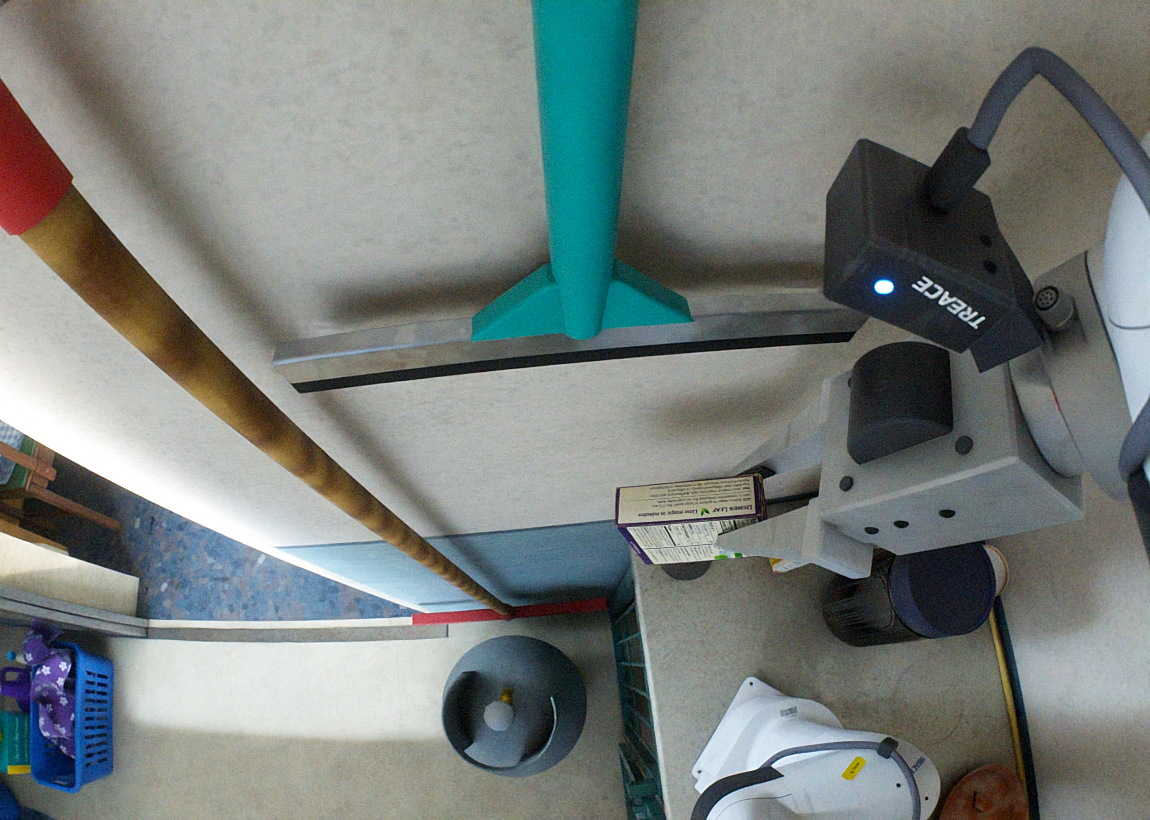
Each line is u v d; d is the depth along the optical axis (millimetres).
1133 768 323
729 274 238
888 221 101
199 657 1325
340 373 204
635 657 1380
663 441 416
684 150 172
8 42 80
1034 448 131
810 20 126
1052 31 117
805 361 322
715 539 314
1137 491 70
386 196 174
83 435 288
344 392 292
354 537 580
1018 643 528
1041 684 480
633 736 1173
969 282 97
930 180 106
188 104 123
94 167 129
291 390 281
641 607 587
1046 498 134
